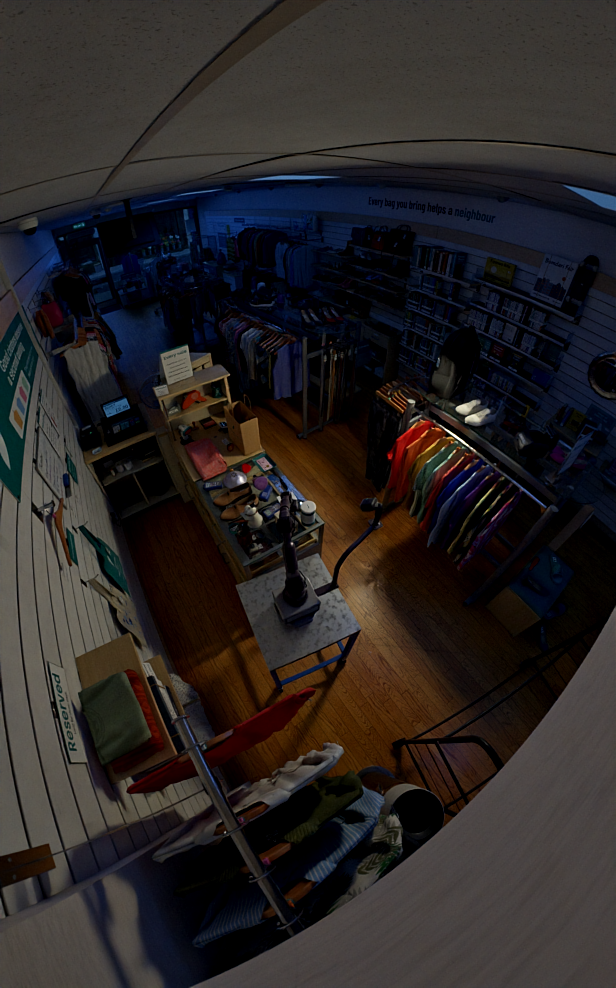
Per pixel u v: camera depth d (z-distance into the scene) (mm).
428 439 2298
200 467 2355
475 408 2094
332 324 3605
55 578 1111
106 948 220
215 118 381
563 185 692
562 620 2300
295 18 125
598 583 2482
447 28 122
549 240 2222
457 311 3493
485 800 84
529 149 418
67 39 104
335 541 3013
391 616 2497
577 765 64
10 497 1003
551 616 2317
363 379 4976
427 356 3988
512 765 93
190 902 448
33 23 78
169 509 3319
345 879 430
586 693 95
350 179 2247
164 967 256
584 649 2096
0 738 446
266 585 1880
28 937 158
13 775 424
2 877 246
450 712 1946
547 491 1793
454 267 3032
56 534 1320
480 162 686
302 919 360
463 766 1680
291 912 290
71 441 2328
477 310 3116
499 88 202
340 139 601
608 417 2452
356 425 4176
